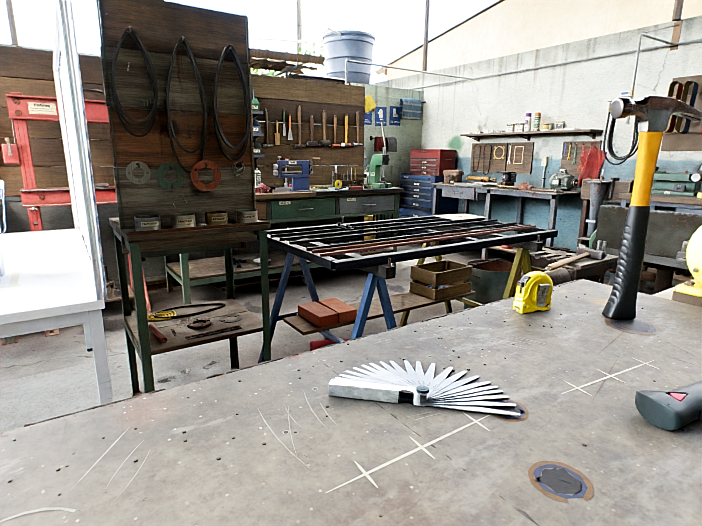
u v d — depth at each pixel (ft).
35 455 1.217
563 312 2.385
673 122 12.567
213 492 1.091
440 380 1.615
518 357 1.842
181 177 6.054
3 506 1.041
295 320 7.975
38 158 10.701
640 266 2.224
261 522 1.004
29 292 4.689
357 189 13.437
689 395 1.401
